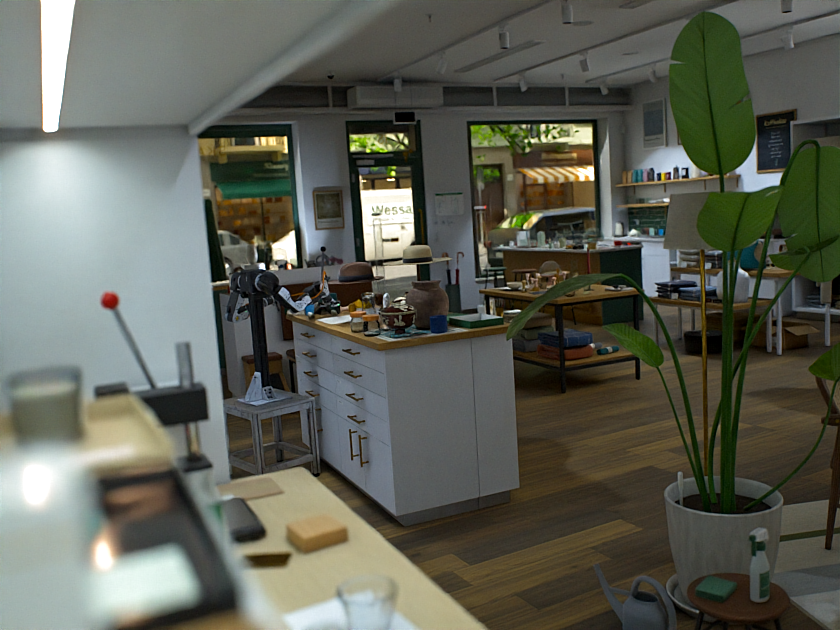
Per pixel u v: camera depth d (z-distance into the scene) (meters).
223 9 0.833
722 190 2.701
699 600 2.449
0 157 1.635
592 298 6.480
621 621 2.937
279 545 1.511
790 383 6.324
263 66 1.166
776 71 9.878
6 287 1.660
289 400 4.741
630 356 6.782
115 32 0.898
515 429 4.158
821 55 9.289
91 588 0.268
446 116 11.278
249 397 4.765
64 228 1.697
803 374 6.597
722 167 2.670
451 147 11.352
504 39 7.465
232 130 10.661
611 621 2.942
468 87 11.116
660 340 8.571
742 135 2.590
